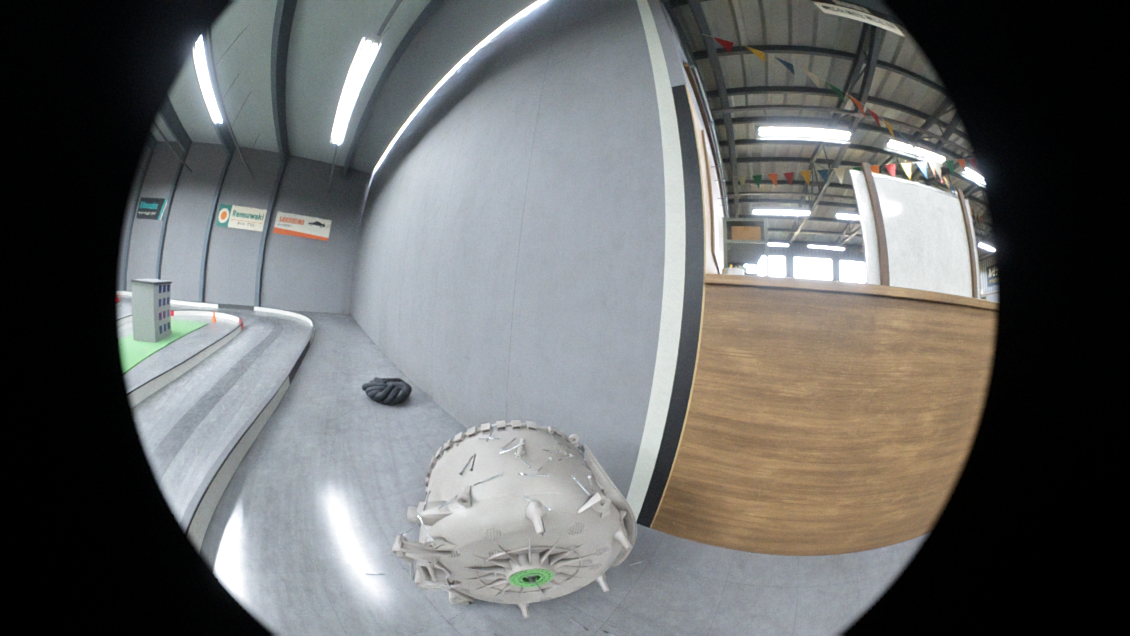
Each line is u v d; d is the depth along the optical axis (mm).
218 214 1965
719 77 1539
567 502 382
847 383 382
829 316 451
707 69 1826
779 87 1561
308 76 1577
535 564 333
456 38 1923
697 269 731
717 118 2804
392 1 1043
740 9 780
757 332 599
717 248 1017
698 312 722
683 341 745
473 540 309
